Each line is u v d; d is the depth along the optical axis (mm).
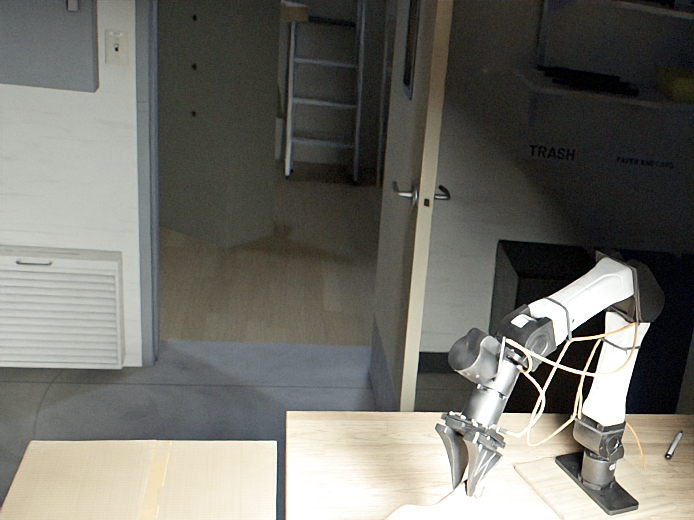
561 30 3733
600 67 3842
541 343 1515
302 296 4647
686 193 4194
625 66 3872
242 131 4866
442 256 3968
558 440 2002
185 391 3659
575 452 1927
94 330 3553
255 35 4748
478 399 1490
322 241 5363
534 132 3870
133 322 3686
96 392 3534
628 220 4162
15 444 3154
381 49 6551
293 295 4638
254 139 4962
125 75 3323
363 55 6531
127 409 3471
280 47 6346
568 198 4034
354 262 5167
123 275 3602
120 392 3566
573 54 3787
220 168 4867
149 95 3390
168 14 4690
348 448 1827
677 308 3891
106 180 3445
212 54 4669
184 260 4776
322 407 3743
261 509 1593
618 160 4028
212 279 4632
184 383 3711
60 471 1580
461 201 3896
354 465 1779
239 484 1645
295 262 5016
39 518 1466
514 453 1923
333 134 6401
